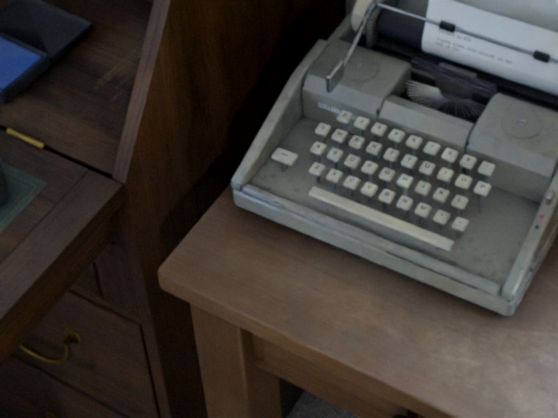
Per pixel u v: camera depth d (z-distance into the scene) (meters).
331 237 1.177
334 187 1.201
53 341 1.551
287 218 1.195
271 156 1.242
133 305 1.384
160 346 1.417
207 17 1.266
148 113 1.229
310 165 1.230
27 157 1.271
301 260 1.187
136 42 1.386
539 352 1.097
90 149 1.273
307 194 1.203
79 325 1.483
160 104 1.243
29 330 1.242
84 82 1.345
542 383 1.075
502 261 1.130
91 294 1.424
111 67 1.359
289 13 1.421
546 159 1.148
